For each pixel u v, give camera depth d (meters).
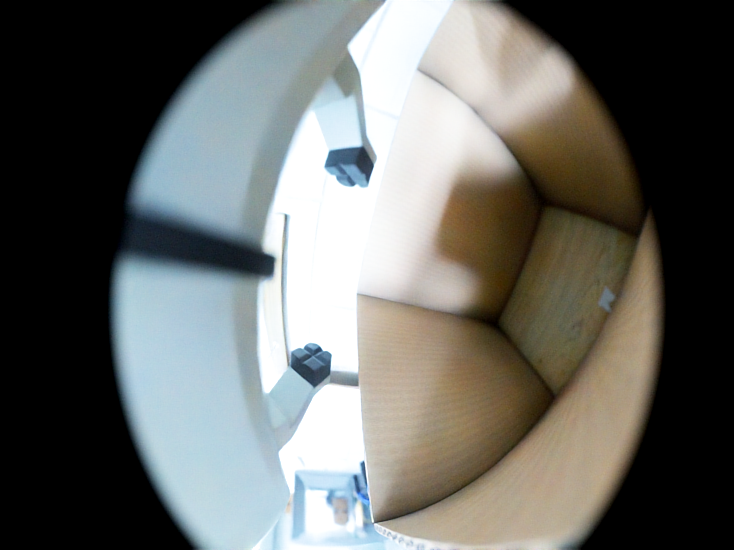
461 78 0.088
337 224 0.289
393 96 0.185
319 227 0.282
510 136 0.135
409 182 0.187
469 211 0.220
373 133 0.220
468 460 0.087
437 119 0.142
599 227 0.098
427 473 0.077
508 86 0.063
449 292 0.290
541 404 0.153
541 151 0.112
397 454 0.086
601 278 0.106
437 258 0.251
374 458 0.080
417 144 0.160
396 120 0.213
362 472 0.505
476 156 0.174
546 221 0.227
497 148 0.166
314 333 0.384
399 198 0.196
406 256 0.240
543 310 0.242
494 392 0.159
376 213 0.201
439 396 0.137
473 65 0.063
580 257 0.150
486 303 0.330
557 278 0.208
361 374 0.134
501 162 0.179
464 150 0.169
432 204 0.207
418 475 0.076
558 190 0.148
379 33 0.095
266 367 0.396
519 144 0.136
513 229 0.249
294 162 0.210
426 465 0.082
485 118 0.135
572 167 0.083
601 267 0.104
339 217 0.284
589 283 0.132
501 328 0.361
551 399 0.167
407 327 0.218
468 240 0.245
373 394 0.121
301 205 0.253
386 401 0.119
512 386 0.178
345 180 0.059
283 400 0.053
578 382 0.061
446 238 0.236
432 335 0.223
